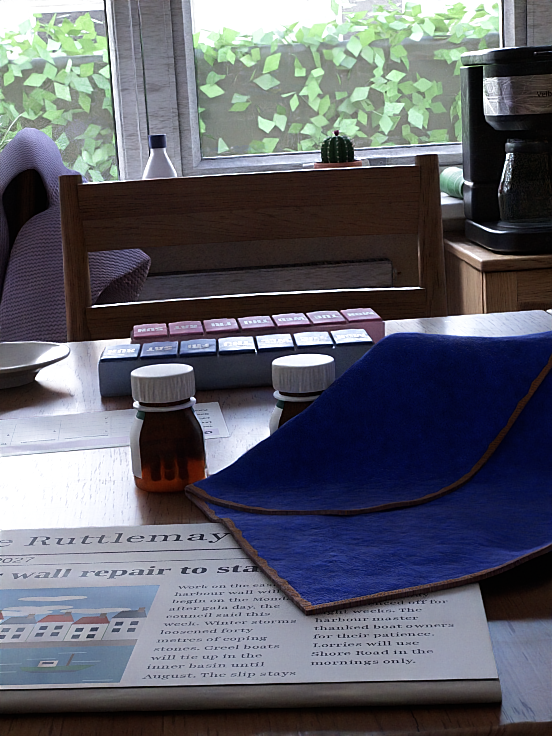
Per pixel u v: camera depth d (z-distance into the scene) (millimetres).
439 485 706
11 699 479
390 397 730
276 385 741
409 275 2549
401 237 2532
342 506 681
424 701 467
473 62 2198
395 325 1204
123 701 475
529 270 2128
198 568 596
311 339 1004
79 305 1394
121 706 475
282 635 518
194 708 474
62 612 554
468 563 576
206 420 896
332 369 739
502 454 721
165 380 724
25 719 478
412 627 519
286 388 735
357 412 726
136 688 481
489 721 457
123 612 551
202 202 1408
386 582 560
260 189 1408
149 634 527
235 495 711
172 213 1408
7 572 605
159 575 591
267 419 890
